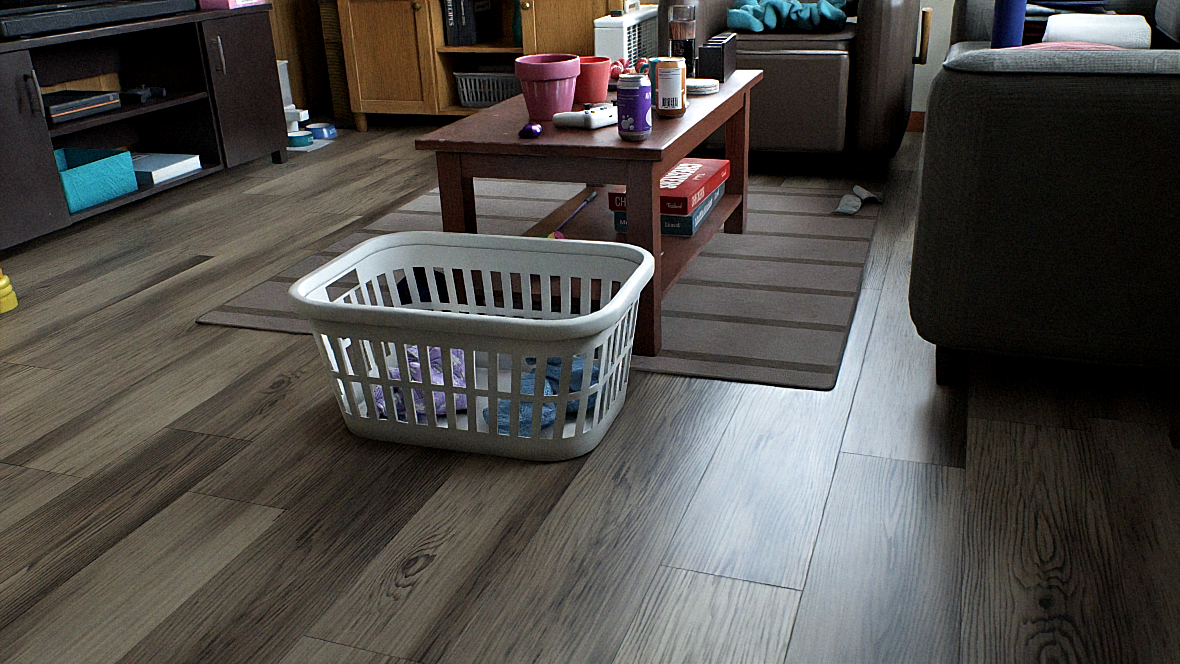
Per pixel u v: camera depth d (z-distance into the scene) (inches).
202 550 59.56
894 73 124.79
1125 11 119.71
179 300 99.98
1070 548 56.42
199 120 141.00
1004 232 68.08
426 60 165.83
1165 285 65.88
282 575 56.96
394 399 68.83
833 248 106.57
